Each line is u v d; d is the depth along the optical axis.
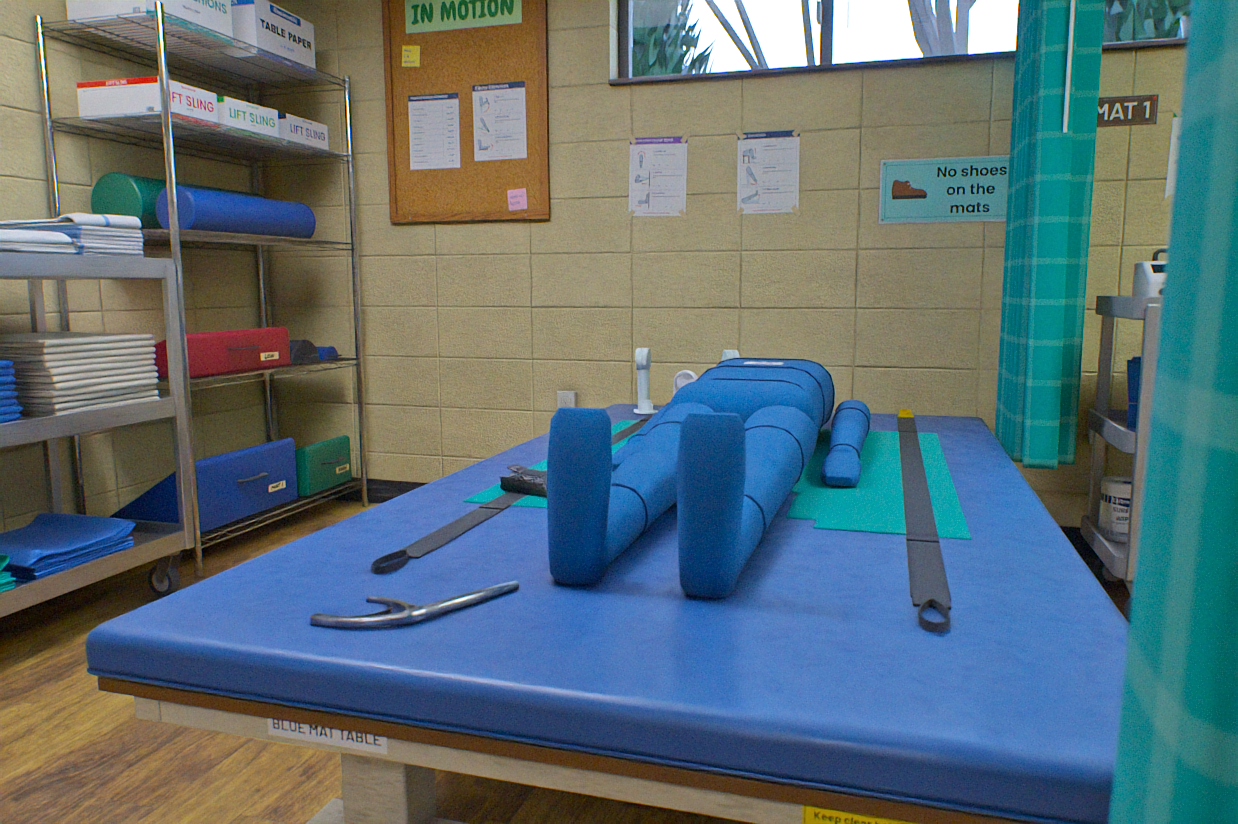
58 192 2.718
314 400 3.708
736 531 1.125
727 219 3.117
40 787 1.589
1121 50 2.707
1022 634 1.016
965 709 0.836
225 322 3.457
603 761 0.876
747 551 1.197
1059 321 2.354
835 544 1.372
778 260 3.085
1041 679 0.900
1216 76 0.292
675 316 3.216
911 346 2.995
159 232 2.728
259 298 3.625
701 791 0.886
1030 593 1.151
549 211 3.294
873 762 0.785
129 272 2.317
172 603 1.122
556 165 3.272
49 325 2.731
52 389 2.177
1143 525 0.353
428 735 0.932
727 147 3.085
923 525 1.472
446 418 3.540
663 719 0.842
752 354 3.154
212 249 3.377
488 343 3.444
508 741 0.906
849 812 0.811
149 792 1.572
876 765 0.785
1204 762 0.292
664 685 0.888
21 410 2.222
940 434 2.387
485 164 3.339
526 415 3.438
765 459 1.504
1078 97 2.331
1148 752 0.329
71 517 2.489
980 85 2.831
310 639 1.006
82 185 2.825
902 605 1.109
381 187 3.490
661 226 3.188
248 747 1.726
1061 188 2.315
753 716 0.828
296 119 3.215
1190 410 0.301
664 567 1.262
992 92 2.824
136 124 2.776
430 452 3.581
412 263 3.494
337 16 3.448
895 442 2.255
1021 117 2.482
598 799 1.548
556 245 3.312
